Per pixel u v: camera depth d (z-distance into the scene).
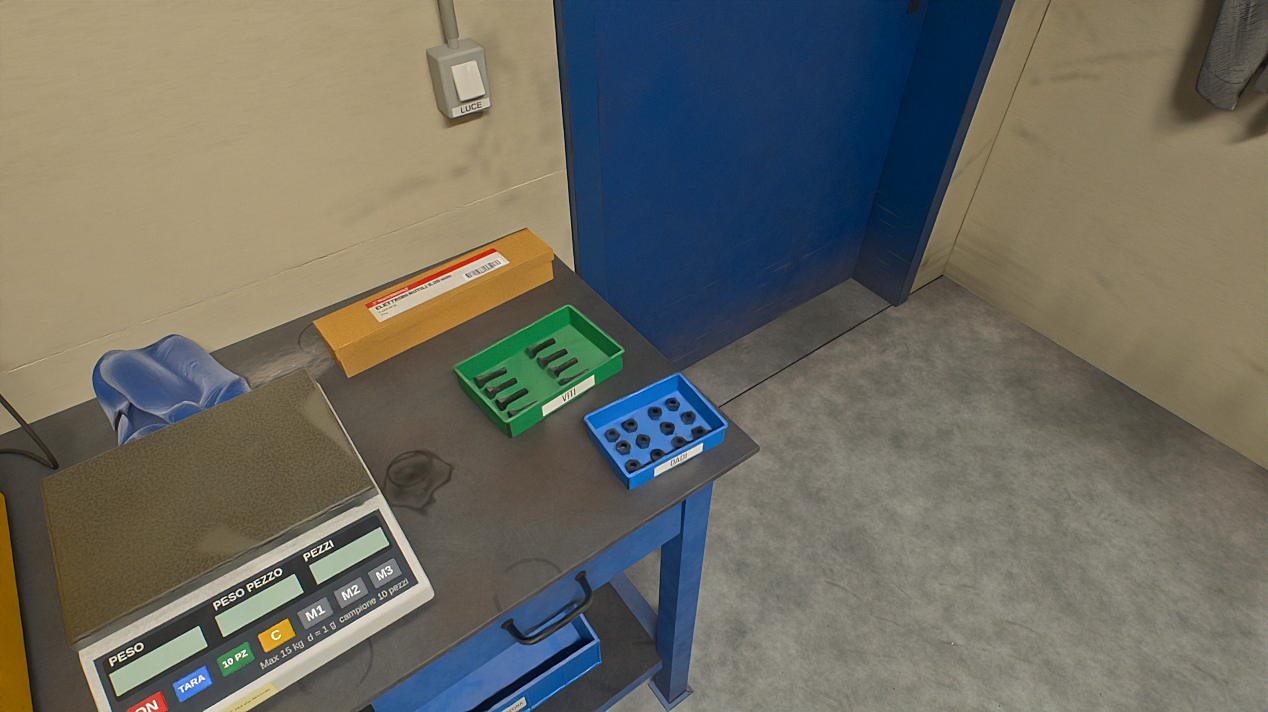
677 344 2.168
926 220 2.239
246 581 0.739
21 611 0.797
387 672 0.748
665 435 0.959
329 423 0.849
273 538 0.745
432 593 0.788
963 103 1.973
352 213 1.096
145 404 0.950
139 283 0.972
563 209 1.345
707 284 2.077
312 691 0.735
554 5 1.095
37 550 0.849
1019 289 2.394
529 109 1.174
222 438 0.834
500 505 0.888
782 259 2.242
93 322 0.967
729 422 0.980
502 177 1.221
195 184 0.941
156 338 1.030
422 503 0.891
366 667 0.751
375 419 0.986
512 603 0.799
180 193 0.937
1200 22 1.712
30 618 0.792
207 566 0.721
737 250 2.068
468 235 1.249
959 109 1.990
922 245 2.328
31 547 0.852
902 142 2.186
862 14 1.794
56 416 0.992
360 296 1.168
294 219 1.047
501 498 0.896
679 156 1.700
